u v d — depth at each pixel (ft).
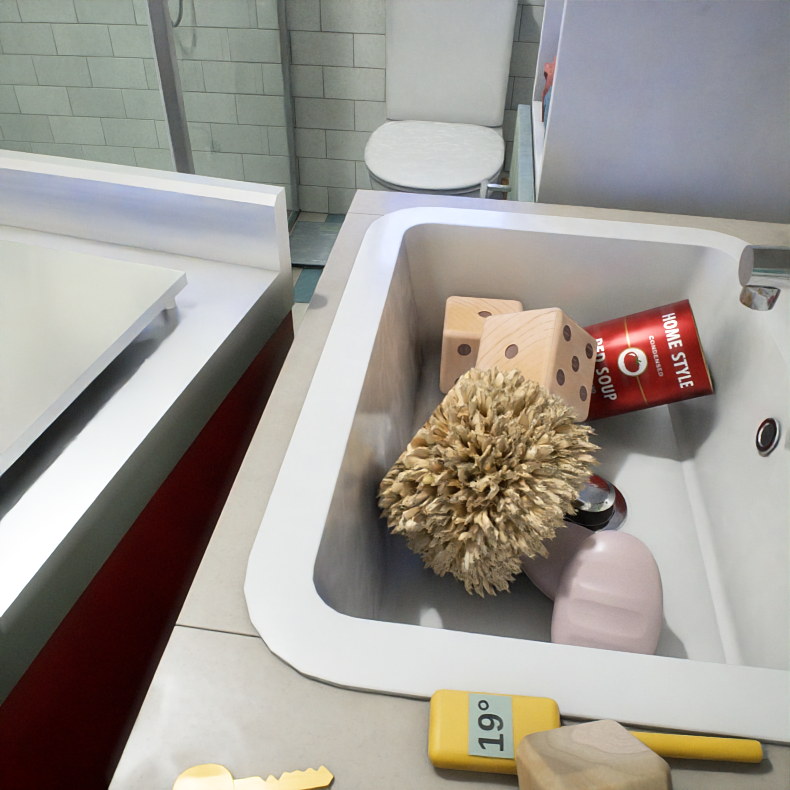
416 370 2.132
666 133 2.229
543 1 6.676
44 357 1.374
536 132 2.877
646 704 0.995
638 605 1.386
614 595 1.395
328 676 1.024
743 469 1.684
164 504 1.450
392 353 1.838
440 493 1.407
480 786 0.921
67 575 1.163
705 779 0.927
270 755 0.948
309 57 7.316
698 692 1.009
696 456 1.932
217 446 1.639
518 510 1.376
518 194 2.500
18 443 1.205
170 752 0.948
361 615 1.422
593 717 0.982
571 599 1.429
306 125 7.787
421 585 1.639
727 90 2.120
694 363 1.790
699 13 1.999
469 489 1.427
